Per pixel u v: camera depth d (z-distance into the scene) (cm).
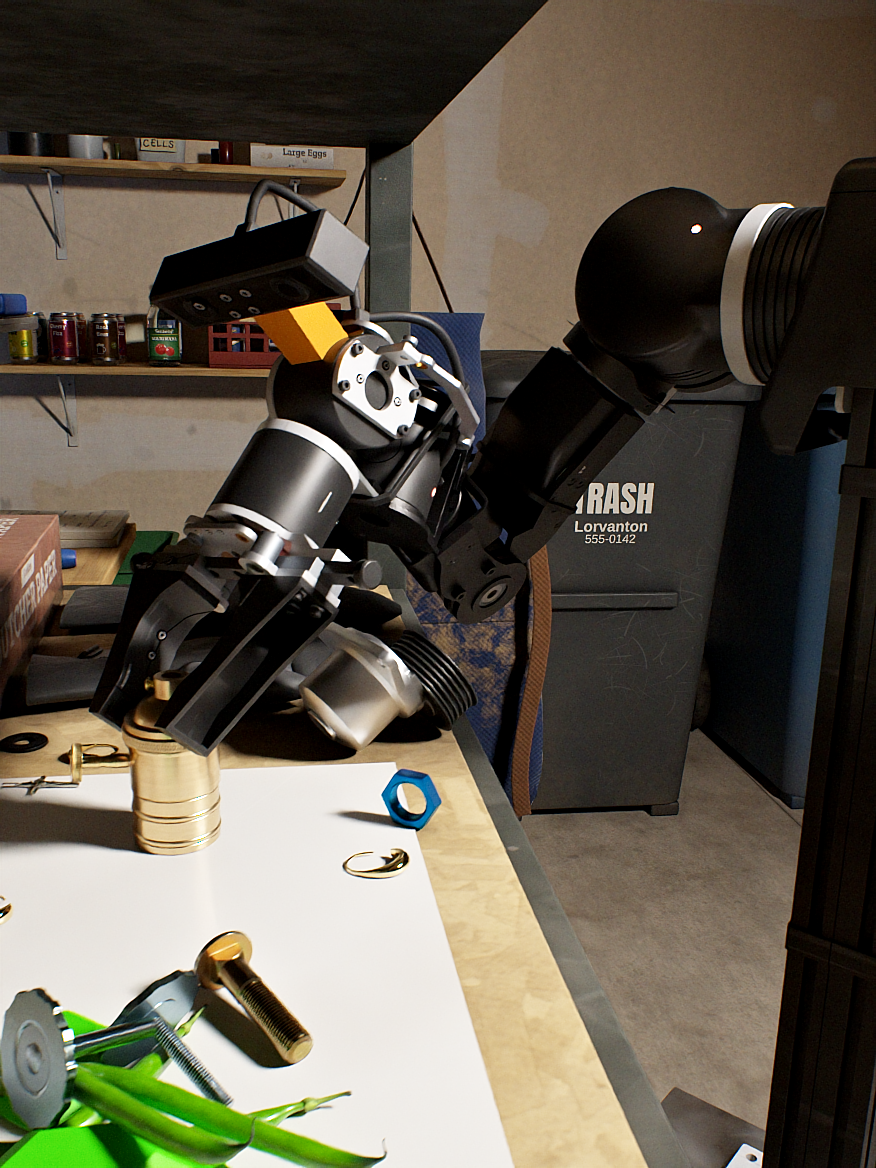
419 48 54.8
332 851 49.4
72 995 38.8
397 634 82.4
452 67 59.0
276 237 48.0
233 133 84.2
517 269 293.9
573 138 287.6
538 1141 32.6
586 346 66.9
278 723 64.4
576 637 241.8
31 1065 30.7
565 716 247.5
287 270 47.1
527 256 293.5
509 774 110.8
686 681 248.8
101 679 50.5
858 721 62.7
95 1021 37.0
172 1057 33.9
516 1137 32.8
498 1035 37.3
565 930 44.4
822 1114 68.8
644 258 64.3
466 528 65.0
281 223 48.2
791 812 263.1
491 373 221.2
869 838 63.5
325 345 53.1
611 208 293.7
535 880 48.3
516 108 283.5
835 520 241.9
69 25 51.9
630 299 64.5
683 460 232.3
